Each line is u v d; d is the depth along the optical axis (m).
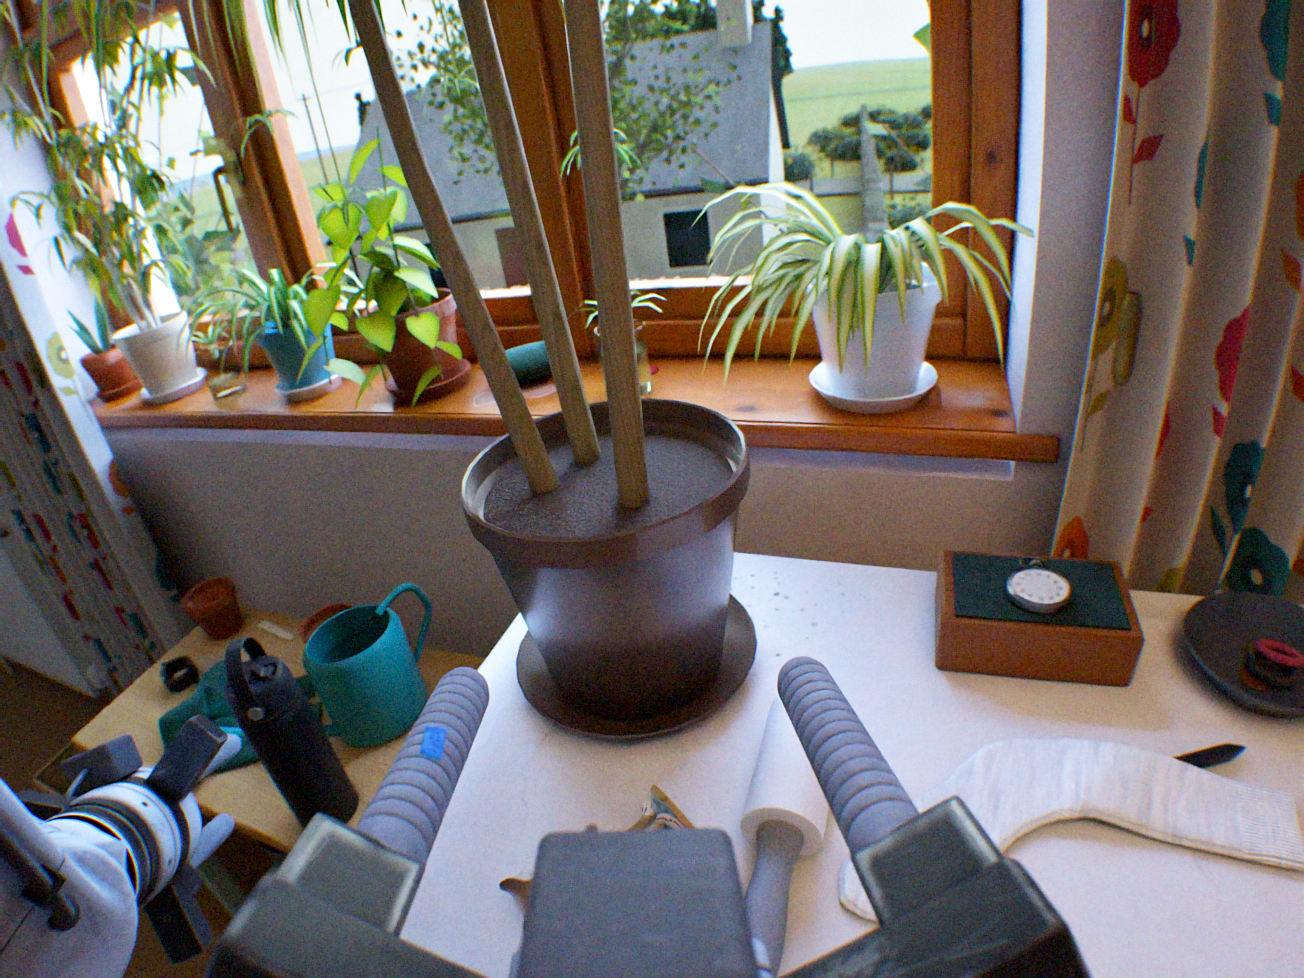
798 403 0.799
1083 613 0.503
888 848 0.130
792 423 0.764
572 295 0.991
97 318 1.330
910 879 0.120
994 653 0.524
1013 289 0.748
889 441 0.718
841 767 0.160
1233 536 0.528
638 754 0.536
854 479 0.768
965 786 0.451
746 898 0.390
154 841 0.342
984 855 0.115
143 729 0.954
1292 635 0.485
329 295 0.919
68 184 1.014
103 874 0.267
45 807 0.362
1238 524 0.521
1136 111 0.464
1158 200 0.465
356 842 0.134
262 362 1.309
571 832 0.114
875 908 0.119
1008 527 0.724
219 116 1.053
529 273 0.500
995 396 0.741
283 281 1.008
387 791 0.155
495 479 0.572
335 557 1.214
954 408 0.732
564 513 0.506
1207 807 0.392
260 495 1.210
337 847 0.130
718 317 0.944
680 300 0.956
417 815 0.150
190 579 1.481
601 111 0.369
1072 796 0.419
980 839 0.118
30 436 1.227
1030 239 0.619
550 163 0.902
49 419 1.157
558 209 0.932
